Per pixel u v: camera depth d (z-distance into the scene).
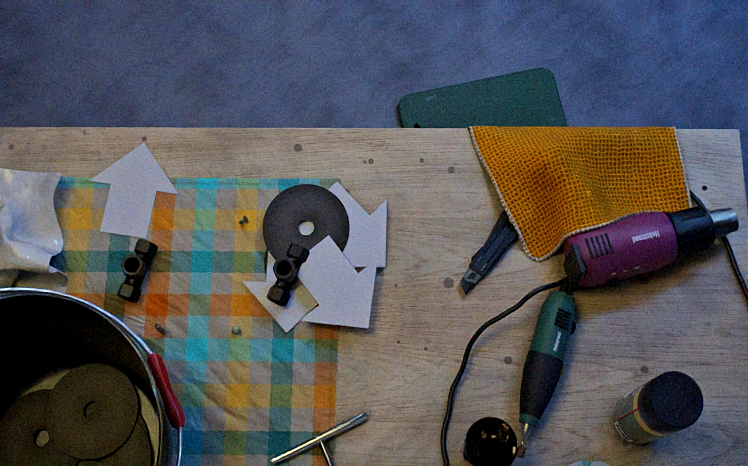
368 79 2.448
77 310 1.169
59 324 1.224
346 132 1.439
